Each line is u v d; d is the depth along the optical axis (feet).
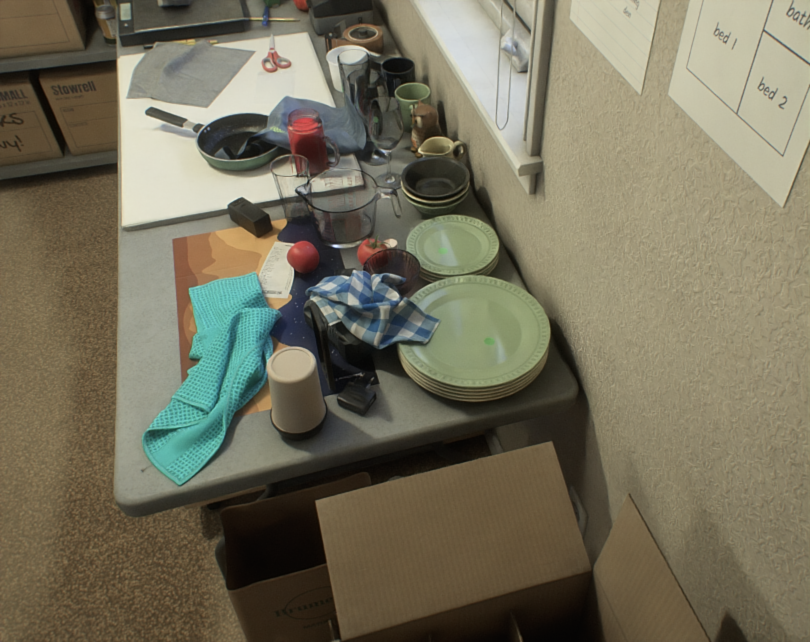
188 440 4.064
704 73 2.630
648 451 3.696
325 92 6.571
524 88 4.790
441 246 5.015
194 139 6.104
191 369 4.461
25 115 9.342
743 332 2.720
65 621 5.979
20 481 6.858
